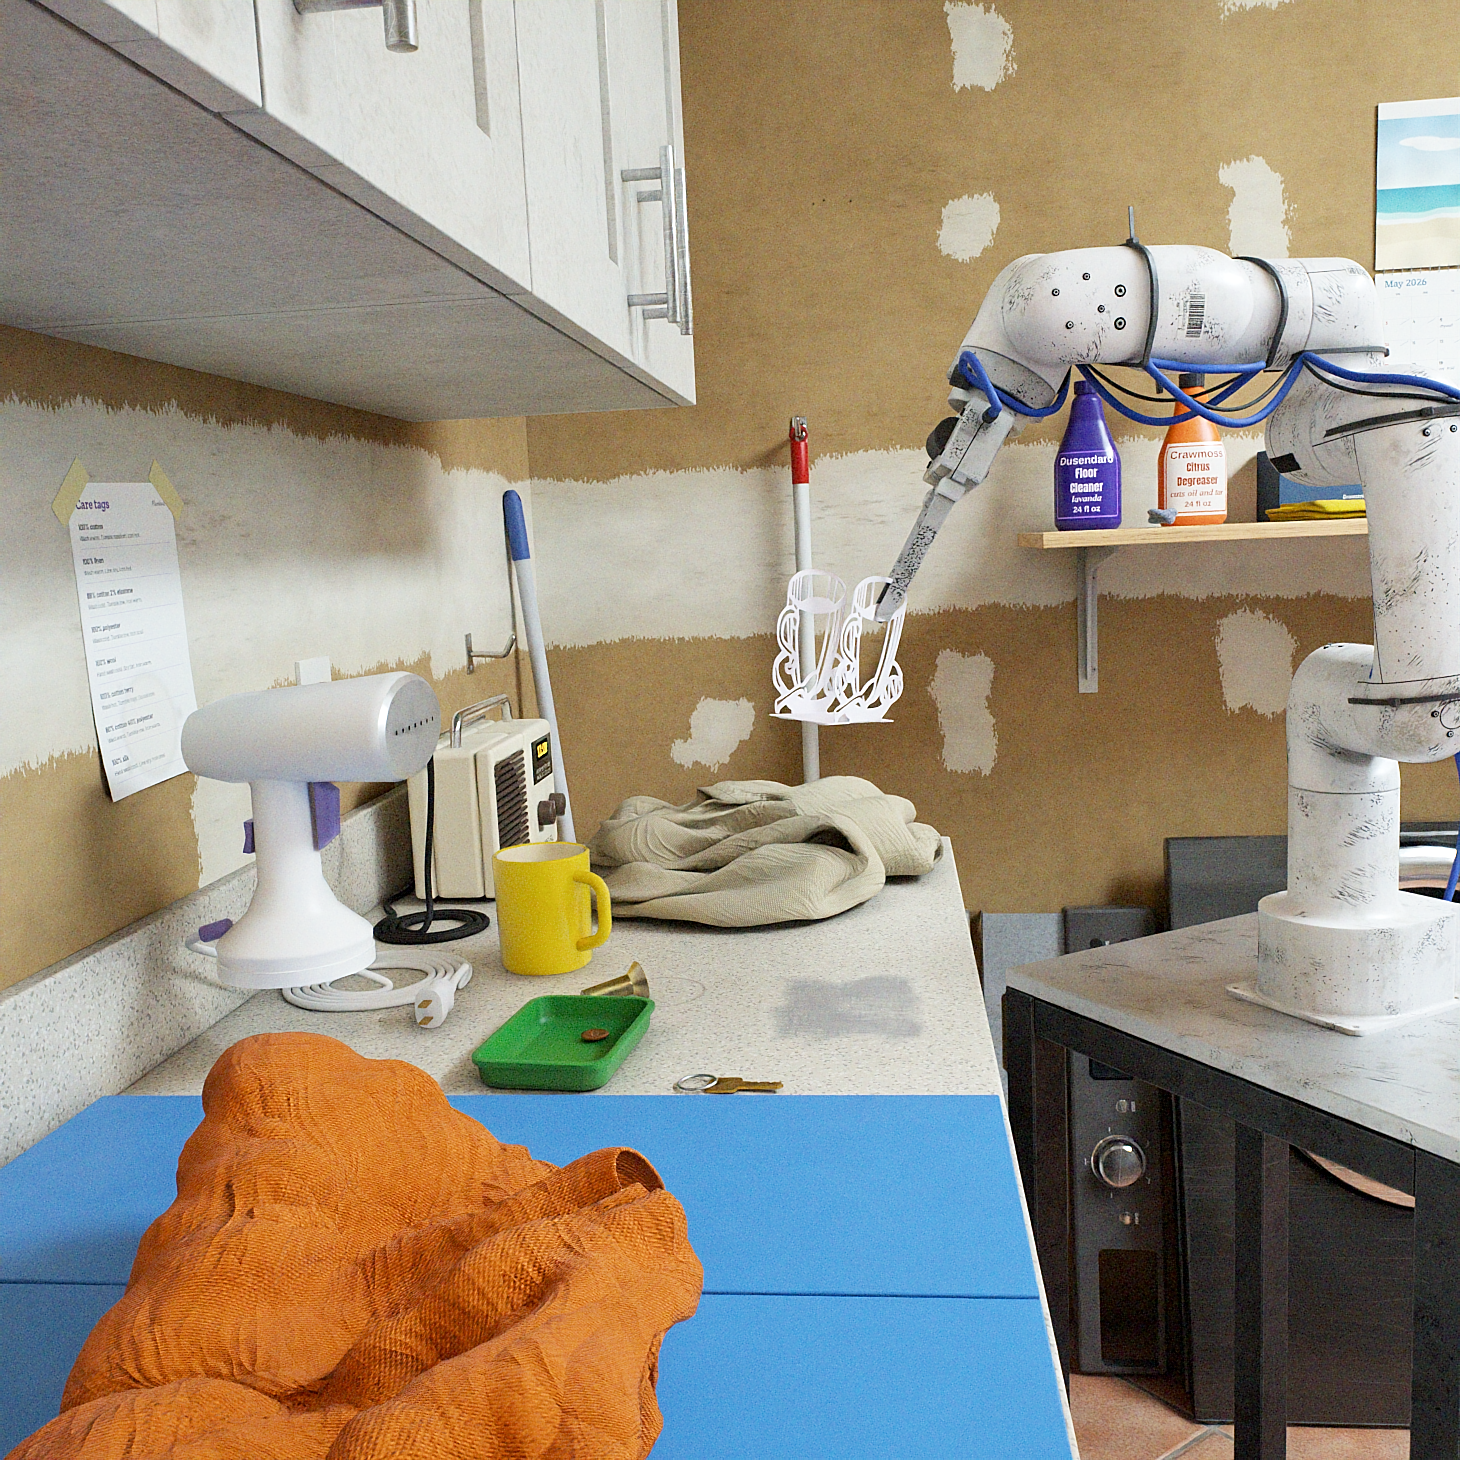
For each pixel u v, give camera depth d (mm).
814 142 2047
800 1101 851
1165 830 2129
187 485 1100
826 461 2108
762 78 2042
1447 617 948
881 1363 578
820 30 2024
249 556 1203
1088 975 1215
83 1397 481
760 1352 590
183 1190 550
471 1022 1059
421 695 950
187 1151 573
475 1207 596
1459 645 953
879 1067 932
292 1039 616
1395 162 1962
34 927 888
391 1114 608
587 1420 409
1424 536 941
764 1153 781
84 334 924
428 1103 627
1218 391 2034
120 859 989
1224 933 1320
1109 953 1275
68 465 940
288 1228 537
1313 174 1980
